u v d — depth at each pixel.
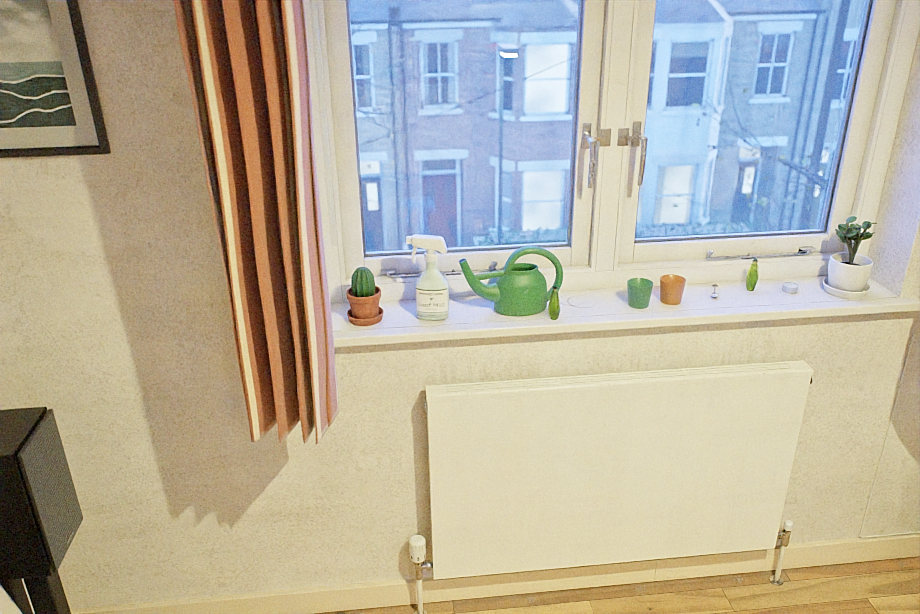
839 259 2.053
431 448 1.954
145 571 2.113
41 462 1.520
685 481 2.092
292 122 1.407
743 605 2.238
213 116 1.324
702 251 2.092
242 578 2.161
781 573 2.350
